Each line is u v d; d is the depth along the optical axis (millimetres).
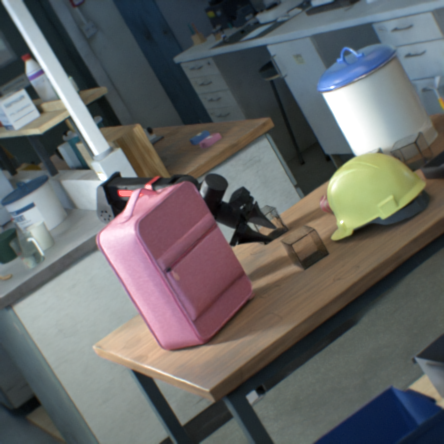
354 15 6170
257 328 2987
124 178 3356
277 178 4882
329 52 6636
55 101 4709
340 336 5024
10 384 5934
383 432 3567
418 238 3006
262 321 3012
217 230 3131
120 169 4586
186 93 8789
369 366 4637
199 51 7842
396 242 3032
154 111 9238
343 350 4886
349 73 3528
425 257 3071
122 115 9119
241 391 2873
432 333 4617
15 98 4834
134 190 3306
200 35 8131
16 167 6443
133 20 8809
